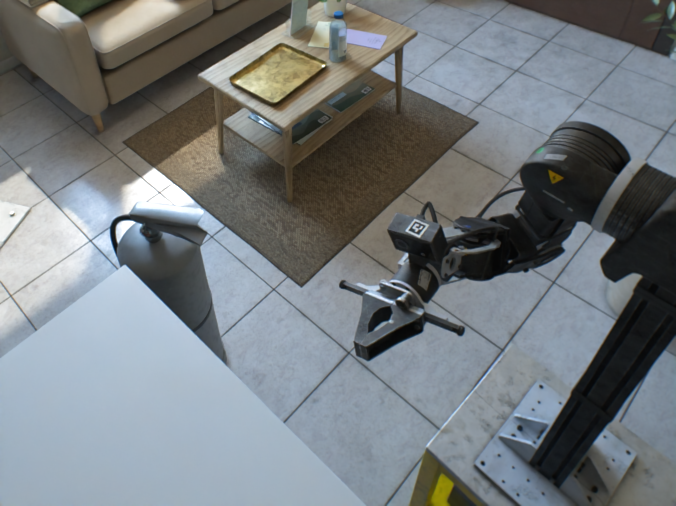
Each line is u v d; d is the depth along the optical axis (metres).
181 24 2.654
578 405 0.949
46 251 2.215
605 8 2.896
